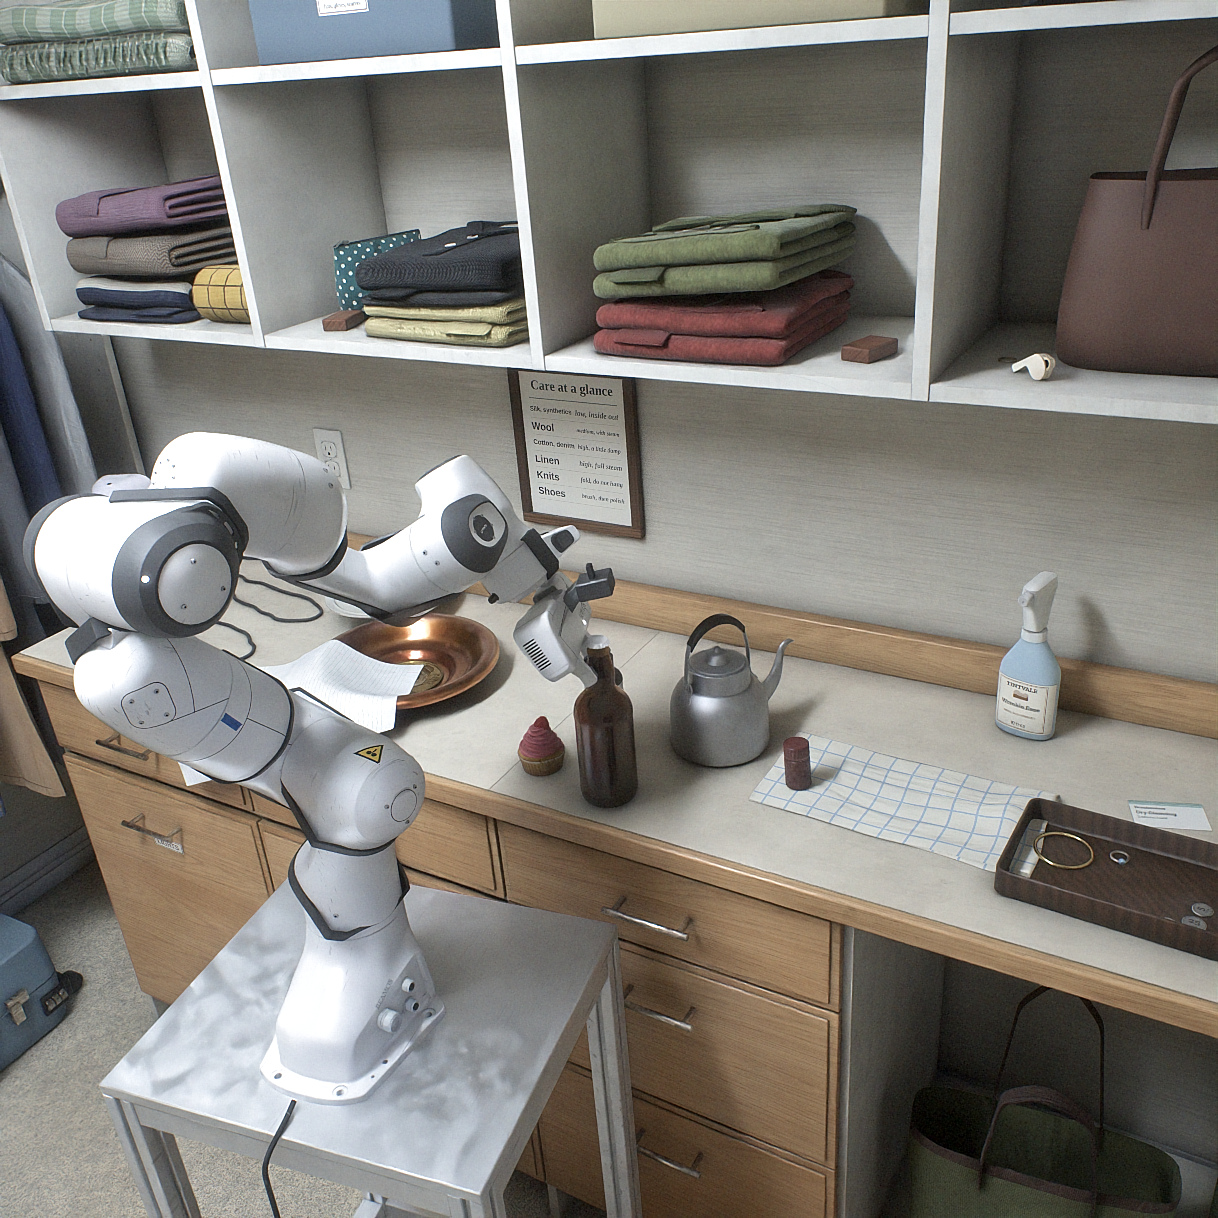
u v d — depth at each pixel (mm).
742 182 1588
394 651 1918
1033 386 1223
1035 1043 1962
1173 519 1492
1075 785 1486
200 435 1026
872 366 1338
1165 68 1293
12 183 1865
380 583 1306
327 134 1769
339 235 1827
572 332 1541
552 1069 1297
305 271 1777
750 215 1461
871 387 1290
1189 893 1285
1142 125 1327
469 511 1282
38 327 2075
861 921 1315
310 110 1732
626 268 1415
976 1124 1704
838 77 1469
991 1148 1718
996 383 1242
